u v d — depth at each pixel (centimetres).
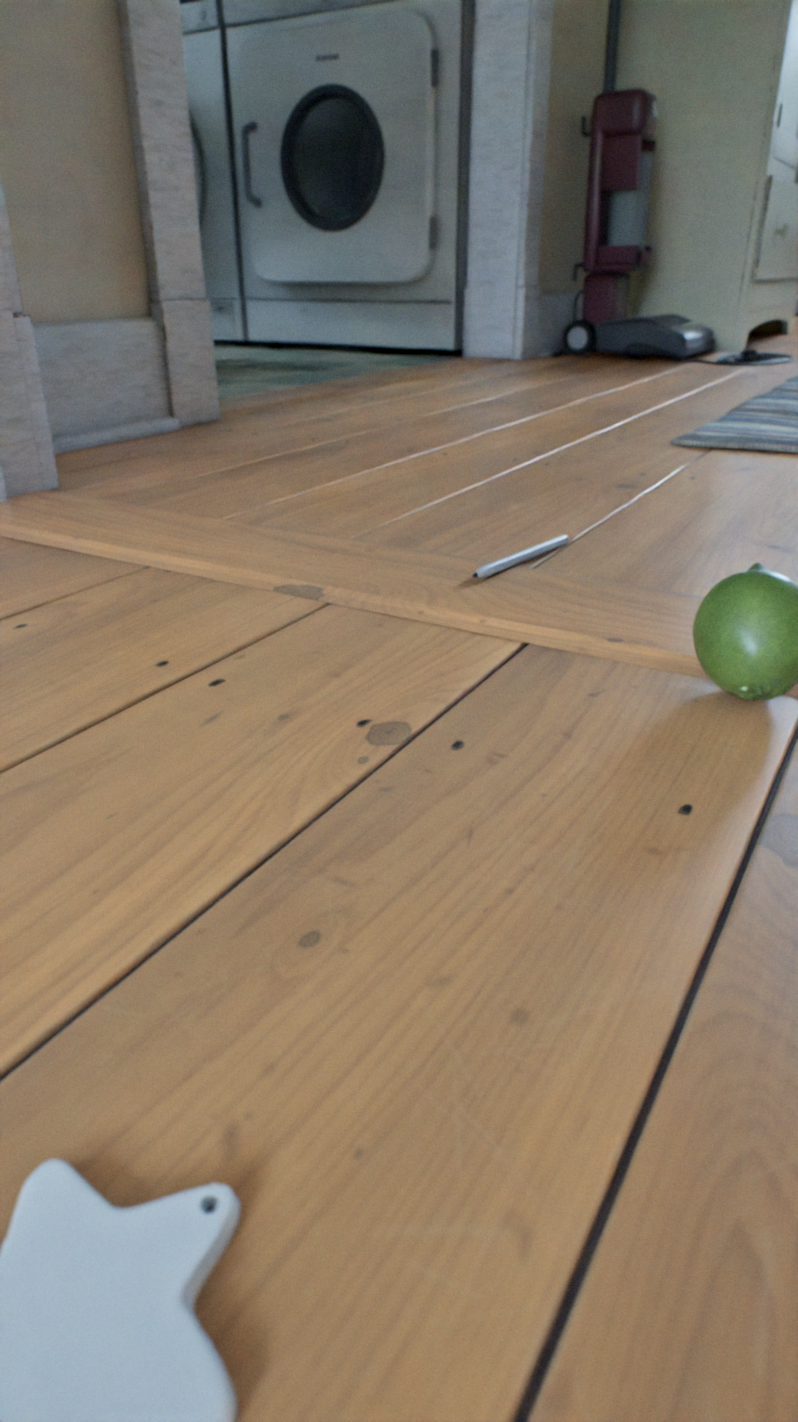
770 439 116.5
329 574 66.3
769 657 44.7
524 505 88.1
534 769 41.4
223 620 59.2
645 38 234.6
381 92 214.9
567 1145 23.7
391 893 33.2
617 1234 21.5
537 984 29.0
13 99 101.2
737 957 30.2
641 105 215.0
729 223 240.9
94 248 114.7
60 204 109.2
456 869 34.5
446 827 37.1
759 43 223.0
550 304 237.7
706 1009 28.0
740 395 164.5
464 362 218.1
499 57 203.2
